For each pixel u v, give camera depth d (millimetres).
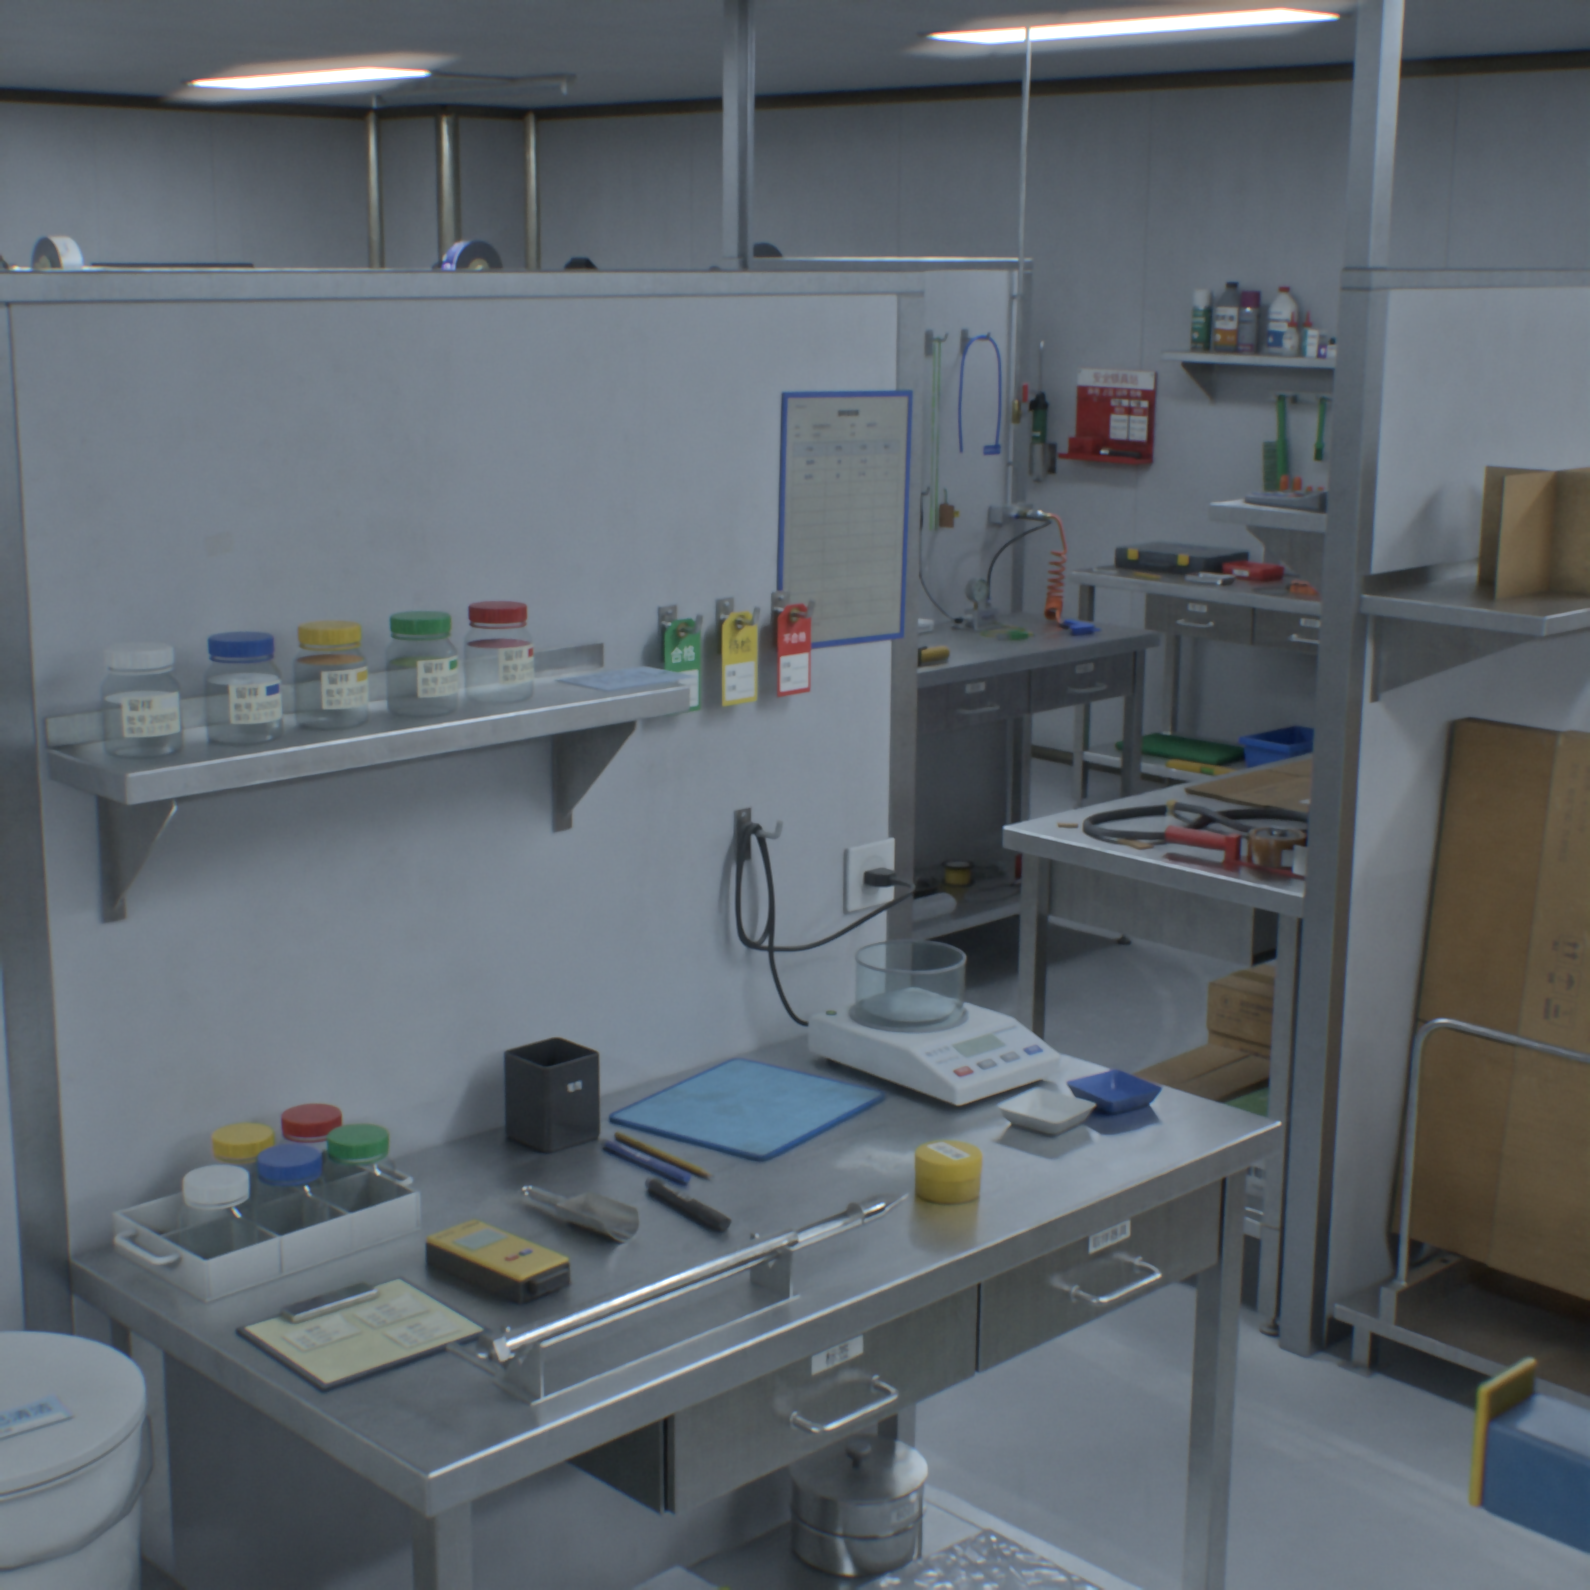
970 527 6457
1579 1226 3924
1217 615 7542
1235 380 8043
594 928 2797
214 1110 2475
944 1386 2467
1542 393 4096
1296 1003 4032
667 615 2791
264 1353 2176
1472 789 4026
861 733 3058
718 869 2921
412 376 2495
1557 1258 3954
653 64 7837
